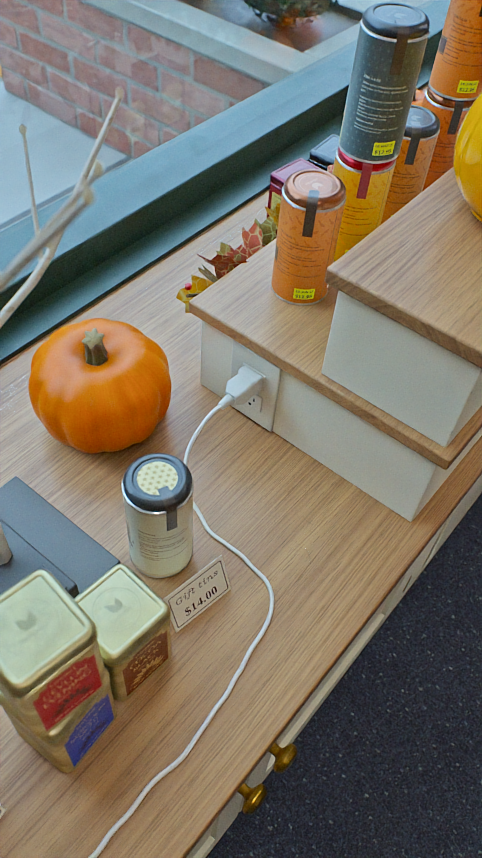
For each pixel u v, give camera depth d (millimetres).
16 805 627
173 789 642
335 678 1047
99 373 797
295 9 1648
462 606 1267
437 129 850
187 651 721
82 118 2122
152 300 1042
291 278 816
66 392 791
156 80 1845
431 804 1065
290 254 793
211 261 881
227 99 1736
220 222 1176
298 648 730
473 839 1039
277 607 757
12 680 484
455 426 695
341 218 774
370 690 1165
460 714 1150
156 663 691
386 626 1235
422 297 647
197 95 1787
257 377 833
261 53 1598
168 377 844
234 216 1181
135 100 1935
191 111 1834
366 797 1066
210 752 663
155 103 1894
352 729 1125
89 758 654
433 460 728
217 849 1012
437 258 684
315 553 799
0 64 2216
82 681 549
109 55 1898
